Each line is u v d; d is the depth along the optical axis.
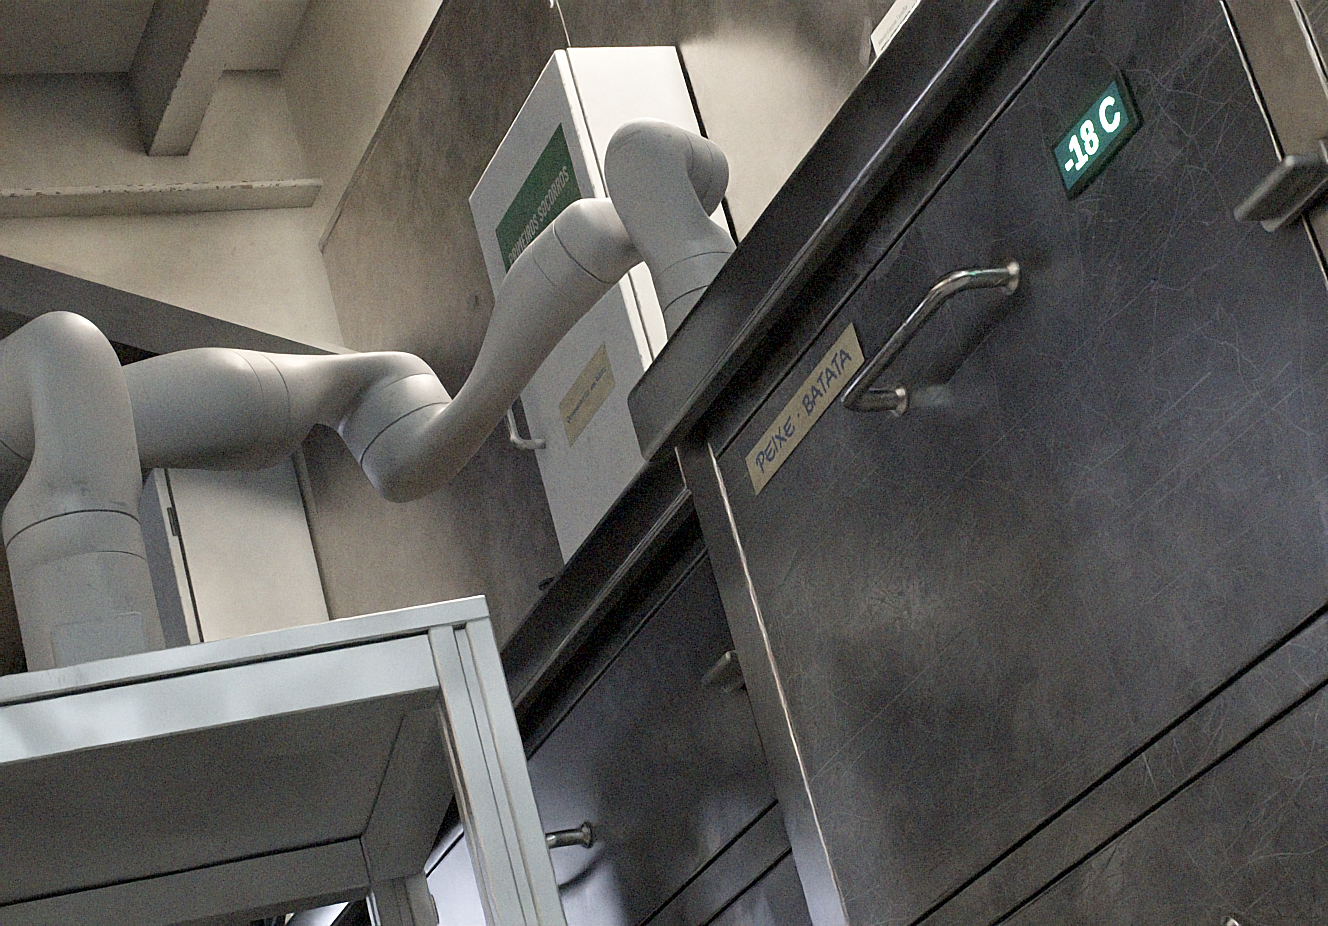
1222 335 1.336
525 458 3.660
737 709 1.906
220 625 4.272
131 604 2.023
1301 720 1.305
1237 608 1.341
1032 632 1.494
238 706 1.822
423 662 1.858
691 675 1.963
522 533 3.684
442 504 3.916
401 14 3.926
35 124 4.189
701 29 3.152
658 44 3.247
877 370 1.539
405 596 4.069
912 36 1.506
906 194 1.572
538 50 3.535
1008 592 1.512
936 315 1.554
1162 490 1.386
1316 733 1.296
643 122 2.327
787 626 1.728
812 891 1.724
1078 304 1.437
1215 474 1.349
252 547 4.345
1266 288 1.305
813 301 1.671
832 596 1.677
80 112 4.224
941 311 1.550
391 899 2.196
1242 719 1.343
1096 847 1.458
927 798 1.599
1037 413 1.476
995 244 1.498
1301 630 1.310
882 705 1.635
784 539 1.724
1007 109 1.479
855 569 1.651
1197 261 1.349
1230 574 1.344
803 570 1.706
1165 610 1.391
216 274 4.188
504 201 3.294
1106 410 1.422
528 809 1.829
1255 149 1.304
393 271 4.016
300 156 4.322
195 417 2.229
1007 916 1.543
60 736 1.792
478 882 1.836
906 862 1.624
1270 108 1.292
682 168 2.310
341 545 4.285
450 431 2.422
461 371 3.822
